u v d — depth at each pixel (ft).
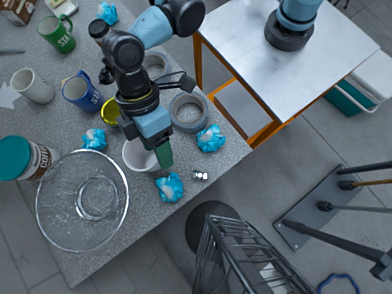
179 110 1.949
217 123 1.892
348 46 2.128
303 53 2.137
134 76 0.882
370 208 2.839
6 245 1.388
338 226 4.241
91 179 1.780
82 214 1.703
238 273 0.531
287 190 4.512
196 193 1.745
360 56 2.088
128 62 0.825
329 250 4.133
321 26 2.215
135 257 2.969
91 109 1.915
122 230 1.704
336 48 2.130
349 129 4.766
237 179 4.649
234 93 4.051
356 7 5.681
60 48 2.120
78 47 2.229
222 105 4.009
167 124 1.053
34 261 1.505
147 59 2.002
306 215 4.259
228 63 2.177
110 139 1.920
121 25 2.267
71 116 2.011
